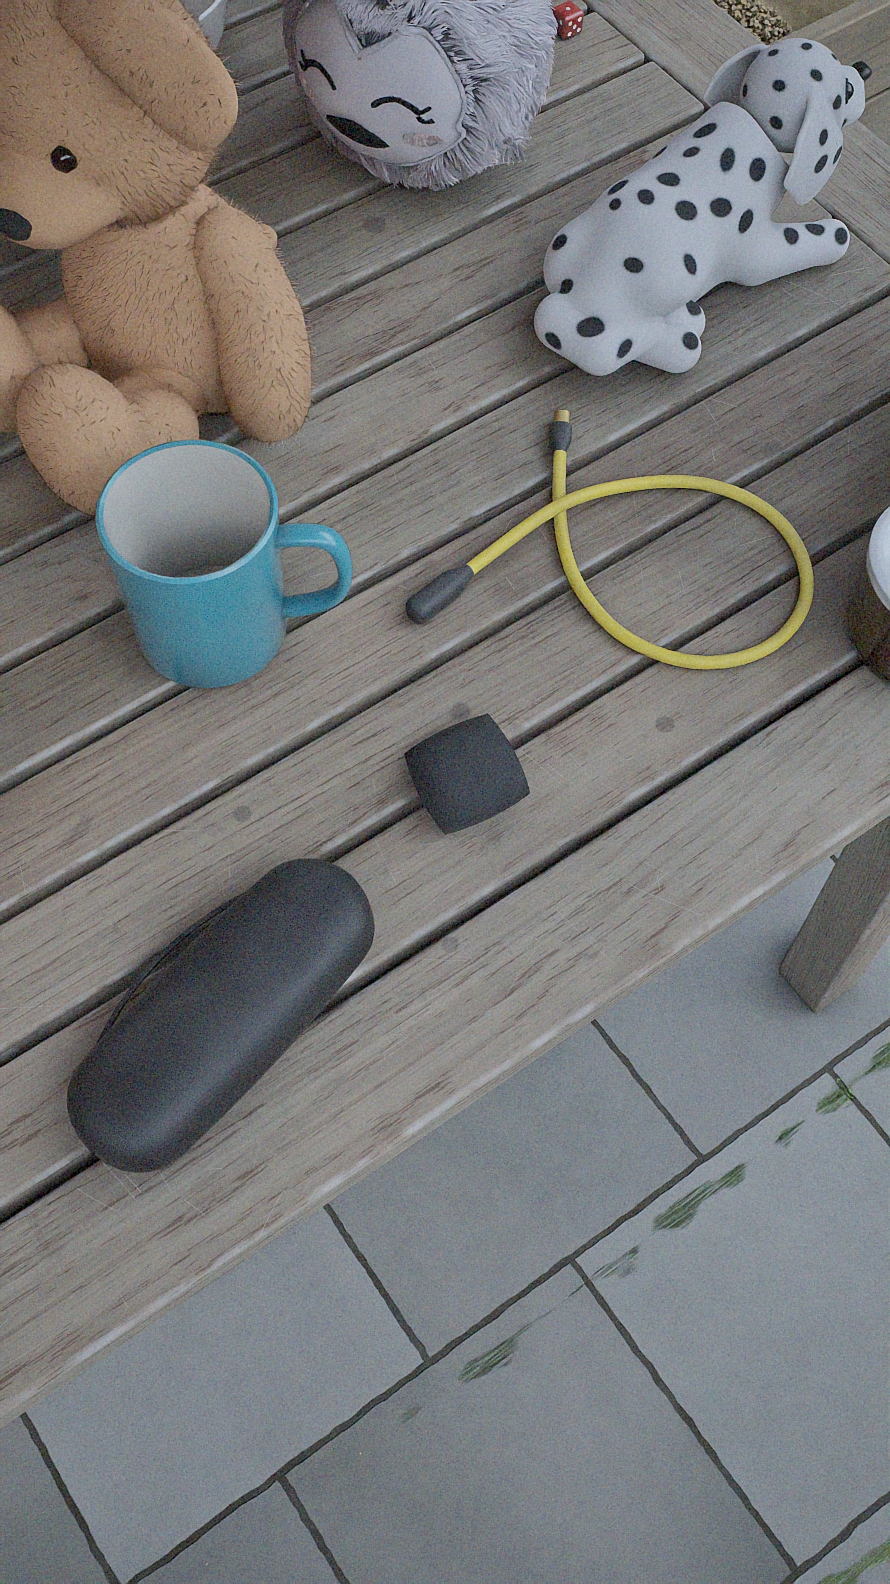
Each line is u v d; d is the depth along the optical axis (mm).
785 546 810
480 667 773
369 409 853
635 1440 1286
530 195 940
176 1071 631
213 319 777
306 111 970
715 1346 1322
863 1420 1295
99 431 748
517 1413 1295
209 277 756
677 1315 1334
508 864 721
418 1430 1288
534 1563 1242
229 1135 658
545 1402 1299
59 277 899
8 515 816
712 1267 1353
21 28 664
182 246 758
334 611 788
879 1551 1246
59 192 691
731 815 733
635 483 821
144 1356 1314
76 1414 1292
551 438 833
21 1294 626
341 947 662
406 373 866
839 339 881
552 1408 1297
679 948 703
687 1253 1359
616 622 779
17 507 819
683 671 773
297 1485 1267
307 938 659
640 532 815
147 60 636
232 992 647
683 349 847
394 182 920
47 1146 656
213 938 664
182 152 697
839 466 836
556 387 862
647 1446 1284
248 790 739
